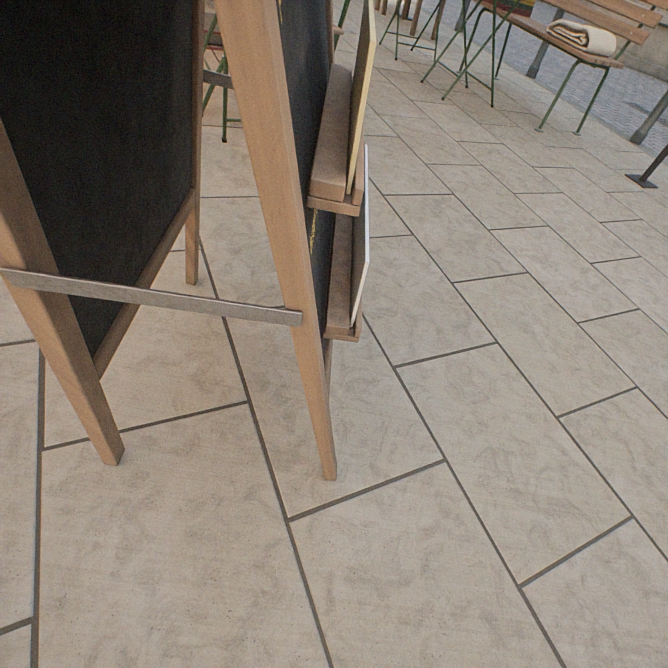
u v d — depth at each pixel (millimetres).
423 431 889
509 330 1195
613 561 796
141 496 670
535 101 3128
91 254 422
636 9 2253
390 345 1035
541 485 871
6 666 509
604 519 853
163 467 709
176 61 535
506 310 1257
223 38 183
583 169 2332
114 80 384
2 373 750
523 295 1334
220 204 1260
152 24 437
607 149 2727
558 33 2388
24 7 251
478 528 774
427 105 2418
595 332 1292
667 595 777
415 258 1322
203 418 786
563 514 838
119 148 428
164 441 739
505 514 807
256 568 642
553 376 1109
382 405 908
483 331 1161
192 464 724
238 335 941
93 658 532
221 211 1237
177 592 598
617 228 1888
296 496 731
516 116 2727
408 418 902
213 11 2628
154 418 763
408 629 638
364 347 1011
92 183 389
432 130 2151
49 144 309
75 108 331
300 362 412
